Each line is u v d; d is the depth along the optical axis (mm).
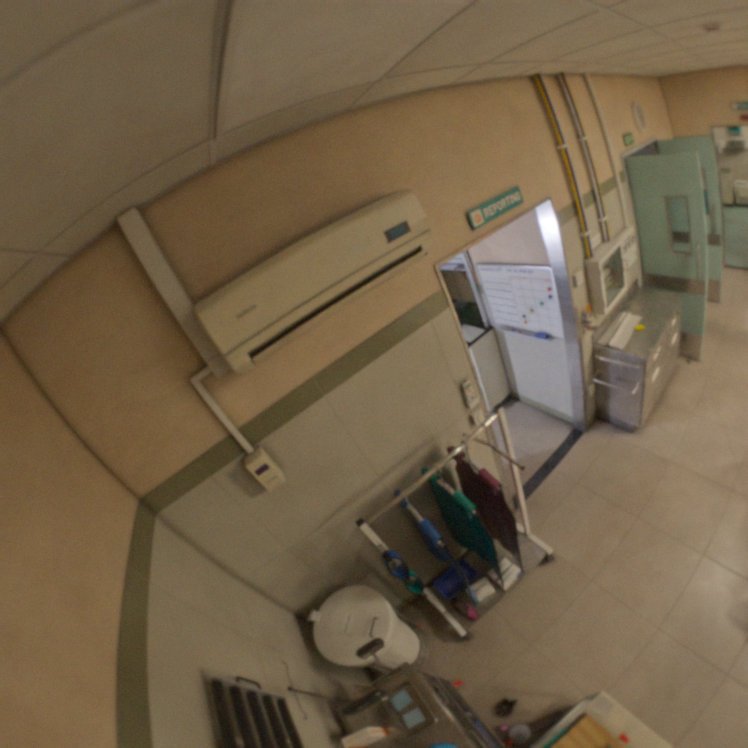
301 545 1530
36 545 501
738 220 3618
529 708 1133
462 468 1708
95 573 640
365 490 1615
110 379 989
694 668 761
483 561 2054
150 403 1077
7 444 582
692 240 1920
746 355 2021
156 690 494
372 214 1076
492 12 531
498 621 1722
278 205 1116
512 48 869
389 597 1983
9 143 226
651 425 2264
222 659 825
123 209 805
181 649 707
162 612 772
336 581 1711
